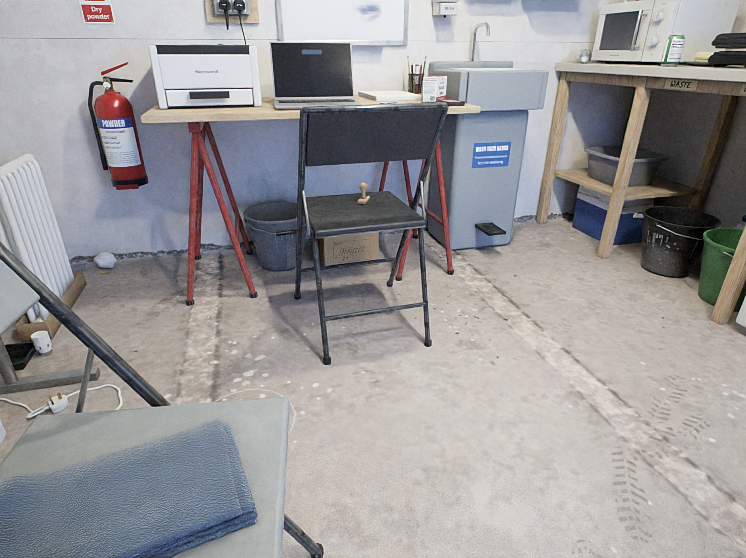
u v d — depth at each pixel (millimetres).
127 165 2038
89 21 1920
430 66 2326
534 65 2492
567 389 1463
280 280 2153
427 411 1372
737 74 1605
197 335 1736
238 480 588
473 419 1343
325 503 1092
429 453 1229
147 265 2301
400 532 1027
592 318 1853
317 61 1884
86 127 2082
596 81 2290
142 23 1973
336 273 2222
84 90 2021
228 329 1774
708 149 2294
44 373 1530
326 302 1966
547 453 1230
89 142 2110
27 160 1746
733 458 1216
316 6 2100
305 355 1623
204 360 1596
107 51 1983
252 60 1713
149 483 580
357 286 2100
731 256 1801
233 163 2310
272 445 662
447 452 1232
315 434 1289
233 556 517
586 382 1494
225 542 531
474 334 1746
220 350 1649
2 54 1897
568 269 2269
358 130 1345
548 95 2586
